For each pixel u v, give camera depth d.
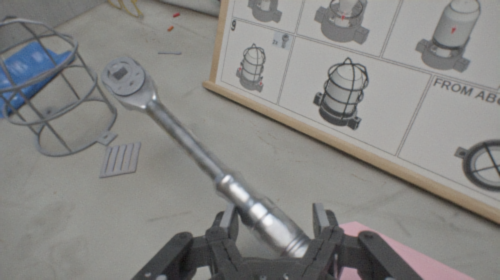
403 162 0.318
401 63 0.301
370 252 0.160
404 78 0.302
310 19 0.349
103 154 0.417
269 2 0.377
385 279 0.139
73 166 0.410
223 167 0.240
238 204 0.225
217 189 0.232
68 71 0.578
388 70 0.309
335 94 0.349
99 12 0.743
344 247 0.176
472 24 0.261
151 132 0.431
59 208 0.367
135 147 0.413
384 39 0.306
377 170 0.337
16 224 0.361
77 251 0.326
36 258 0.327
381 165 0.322
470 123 0.276
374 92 0.322
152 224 0.334
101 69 0.564
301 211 0.319
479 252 0.267
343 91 0.343
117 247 0.322
